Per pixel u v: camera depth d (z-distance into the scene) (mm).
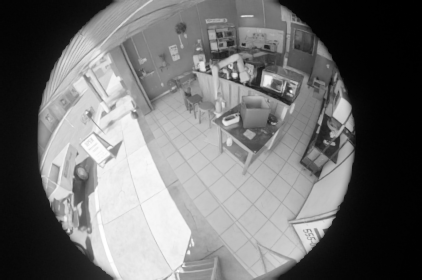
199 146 2227
